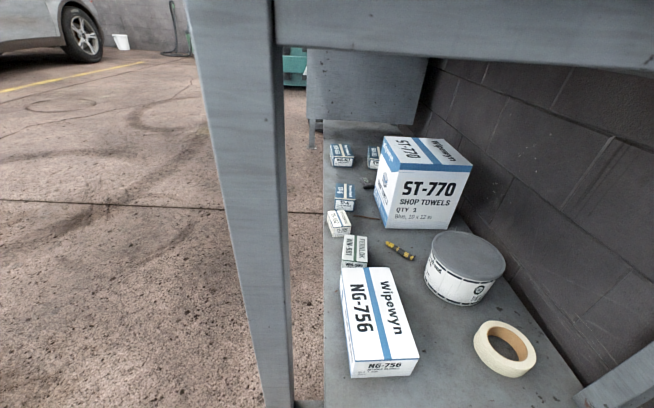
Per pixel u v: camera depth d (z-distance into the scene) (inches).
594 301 23.98
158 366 28.78
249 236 8.69
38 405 25.38
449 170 32.45
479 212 40.91
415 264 32.00
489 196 38.68
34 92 110.23
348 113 57.66
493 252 27.50
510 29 5.66
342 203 39.19
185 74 165.38
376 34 5.66
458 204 47.11
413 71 53.06
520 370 21.30
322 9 5.40
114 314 33.33
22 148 68.63
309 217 52.53
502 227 35.73
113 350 29.82
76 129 81.39
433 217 36.63
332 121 76.37
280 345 12.73
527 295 31.15
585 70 25.63
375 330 21.44
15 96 104.16
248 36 5.51
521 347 23.25
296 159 74.00
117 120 90.37
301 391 27.71
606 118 23.56
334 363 22.04
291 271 41.00
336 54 51.13
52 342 30.16
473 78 43.97
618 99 22.72
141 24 236.44
